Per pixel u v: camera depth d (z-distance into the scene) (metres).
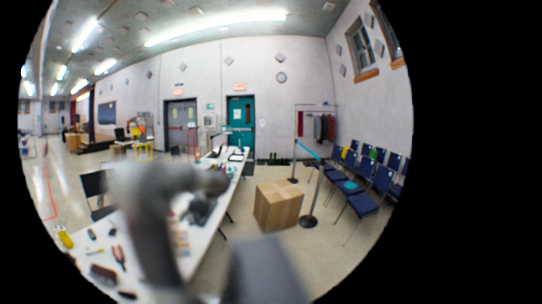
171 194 0.184
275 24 3.292
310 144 3.773
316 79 3.623
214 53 4.714
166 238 0.149
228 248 0.167
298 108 3.888
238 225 1.569
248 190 2.560
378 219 0.505
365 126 1.827
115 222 0.608
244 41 4.350
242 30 3.960
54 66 3.102
